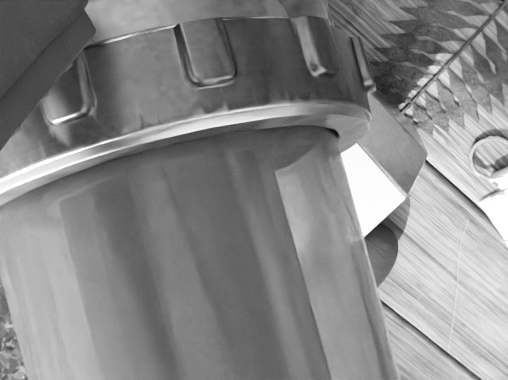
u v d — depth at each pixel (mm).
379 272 556
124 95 105
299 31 116
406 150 452
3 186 110
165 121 105
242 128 112
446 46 480
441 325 606
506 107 494
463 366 629
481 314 592
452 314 598
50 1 87
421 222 556
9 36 76
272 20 113
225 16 116
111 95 105
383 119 448
